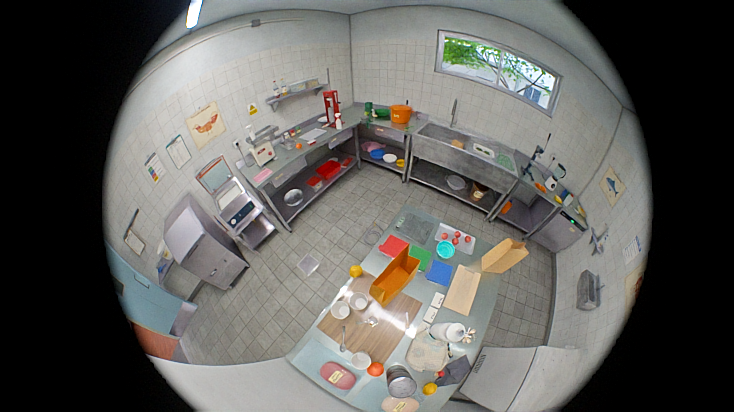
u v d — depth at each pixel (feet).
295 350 1.605
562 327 1.863
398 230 3.084
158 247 1.681
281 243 6.039
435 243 2.944
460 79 5.014
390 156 8.695
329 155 9.038
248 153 5.033
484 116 5.556
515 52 2.667
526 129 4.560
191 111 2.059
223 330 3.007
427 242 2.964
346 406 0.981
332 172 7.540
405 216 3.303
